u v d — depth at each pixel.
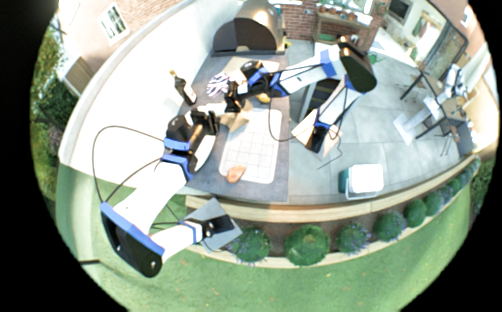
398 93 1.869
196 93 0.798
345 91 0.322
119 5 1.374
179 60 0.693
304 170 1.372
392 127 1.531
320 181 1.295
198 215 0.438
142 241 0.098
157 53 0.505
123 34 2.178
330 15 1.838
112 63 0.267
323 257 0.521
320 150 0.564
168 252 0.152
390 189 1.105
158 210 0.177
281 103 0.722
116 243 0.070
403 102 1.756
